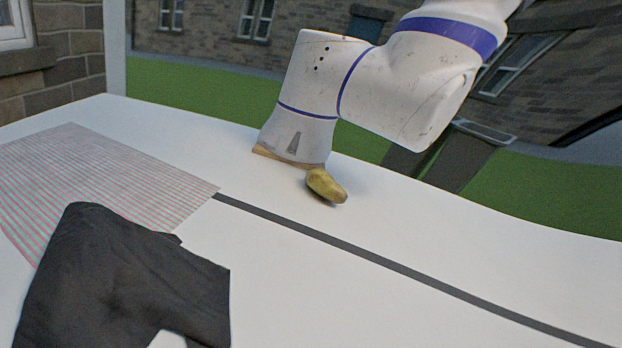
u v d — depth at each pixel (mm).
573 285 328
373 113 398
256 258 357
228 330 261
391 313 288
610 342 258
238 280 325
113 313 268
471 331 262
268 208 452
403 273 341
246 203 459
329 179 460
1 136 645
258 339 264
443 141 1334
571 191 2551
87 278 289
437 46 295
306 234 401
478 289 315
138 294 274
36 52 1194
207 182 505
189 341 256
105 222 363
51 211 411
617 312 294
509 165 3210
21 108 1305
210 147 642
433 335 261
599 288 327
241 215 432
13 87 1214
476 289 315
